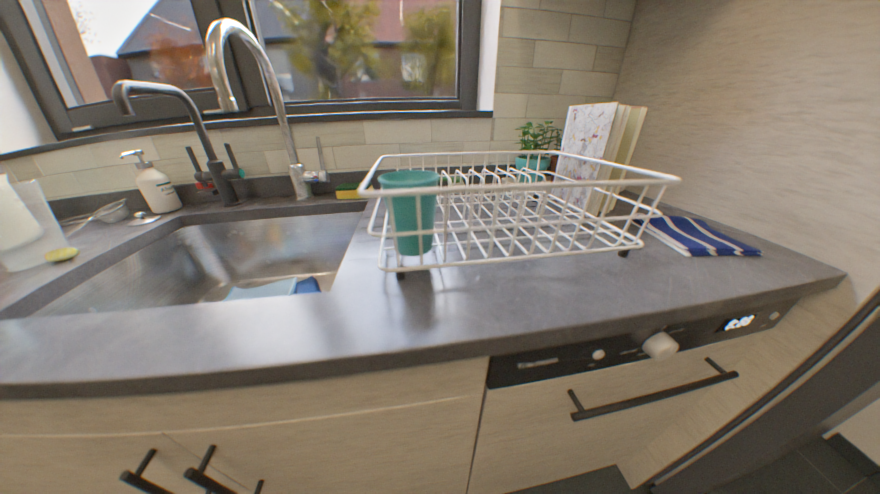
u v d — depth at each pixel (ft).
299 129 2.021
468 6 2.151
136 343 0.695
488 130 2.272
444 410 1.082
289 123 1.955
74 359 0.627
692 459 1.882
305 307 0.852
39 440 0.816
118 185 1.969
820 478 2.179
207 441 0.953
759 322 1.179
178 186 2.050
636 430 1.808
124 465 0.994
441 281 0.983
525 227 1.463
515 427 1.325
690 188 1.689
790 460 2.387
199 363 0.640
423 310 0.833
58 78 1.816
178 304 1.734
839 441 2.355
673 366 1.265
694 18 1.478
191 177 2.059
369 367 0.705
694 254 1.123
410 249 0.986
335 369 0.687
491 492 2.085
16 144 1.718
